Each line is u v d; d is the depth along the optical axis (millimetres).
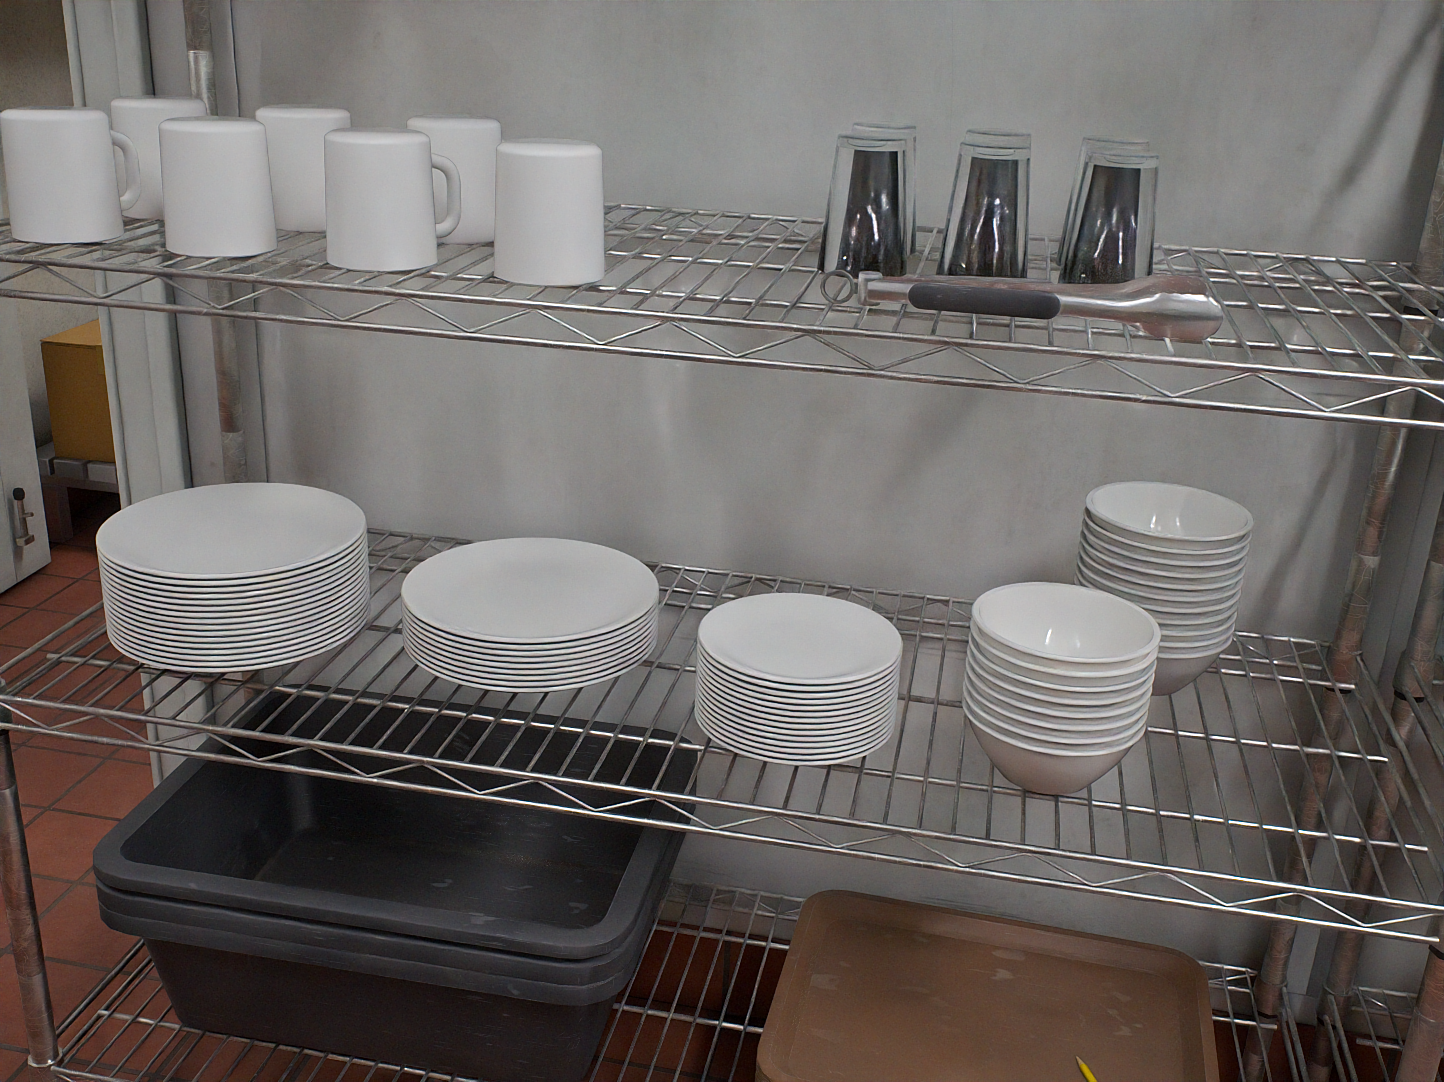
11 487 2804
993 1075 1315
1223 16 1289
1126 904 1624
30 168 1107
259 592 1229
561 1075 1362
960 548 1515
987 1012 1395
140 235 1175
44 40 2965
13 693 1292
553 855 1641
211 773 1515
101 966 1817
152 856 1409
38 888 1960
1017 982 1439
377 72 1463
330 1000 1369
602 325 1509
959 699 1577
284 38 1470
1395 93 1283
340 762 1181
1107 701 1084
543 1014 1321
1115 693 1089
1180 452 1434
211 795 1513
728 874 1718
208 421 1644
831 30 1360
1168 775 1558
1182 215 1355
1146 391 1419
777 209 1430
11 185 1121
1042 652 1076
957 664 1563
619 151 1441
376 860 1632
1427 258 1283
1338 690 1345
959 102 1360
